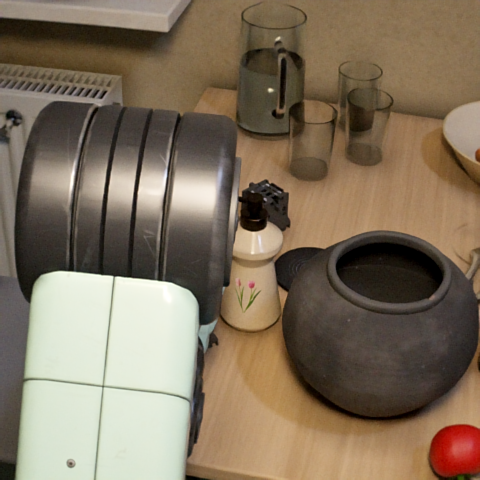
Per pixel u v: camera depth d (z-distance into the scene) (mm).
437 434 949
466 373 1089
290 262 1238
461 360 948
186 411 414
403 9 1483
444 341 927
